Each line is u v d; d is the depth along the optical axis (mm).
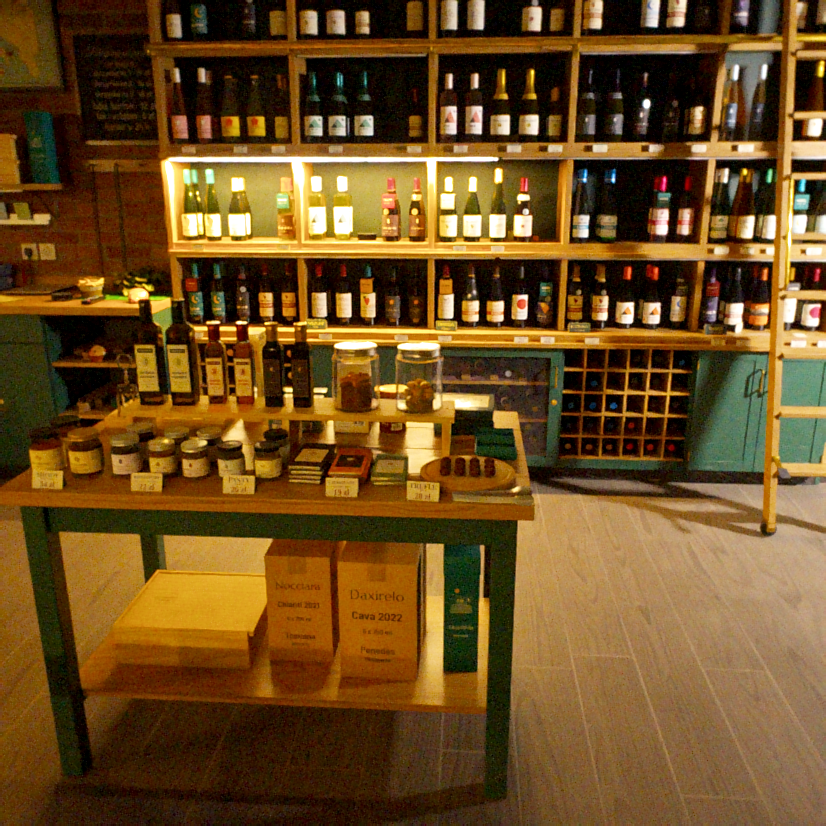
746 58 3644
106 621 2676
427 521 1726
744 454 3756
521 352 3690
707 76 3535
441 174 3892
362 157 3574
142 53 3828
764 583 2923
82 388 4019
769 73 3655
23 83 3904
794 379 3639
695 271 3663
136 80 3866
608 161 3818
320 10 3715
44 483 1745
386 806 1888
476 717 2199
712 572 3004
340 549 2160
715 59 3423
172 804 1895
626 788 1943
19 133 3990
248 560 3101
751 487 3826
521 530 3363
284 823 1839
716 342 3593
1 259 4189
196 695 1954
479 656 2105
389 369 3761
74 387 3937
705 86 3563
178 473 1832
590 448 3875
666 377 3746
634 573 2997
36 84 3901
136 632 2042
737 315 3712
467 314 3805
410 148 3548
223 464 1769
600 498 3697
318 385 3810
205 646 2039
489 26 3683
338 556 2128
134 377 4320
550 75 3725
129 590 2877
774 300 3246
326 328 3789
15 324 3648
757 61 3644
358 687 1977
